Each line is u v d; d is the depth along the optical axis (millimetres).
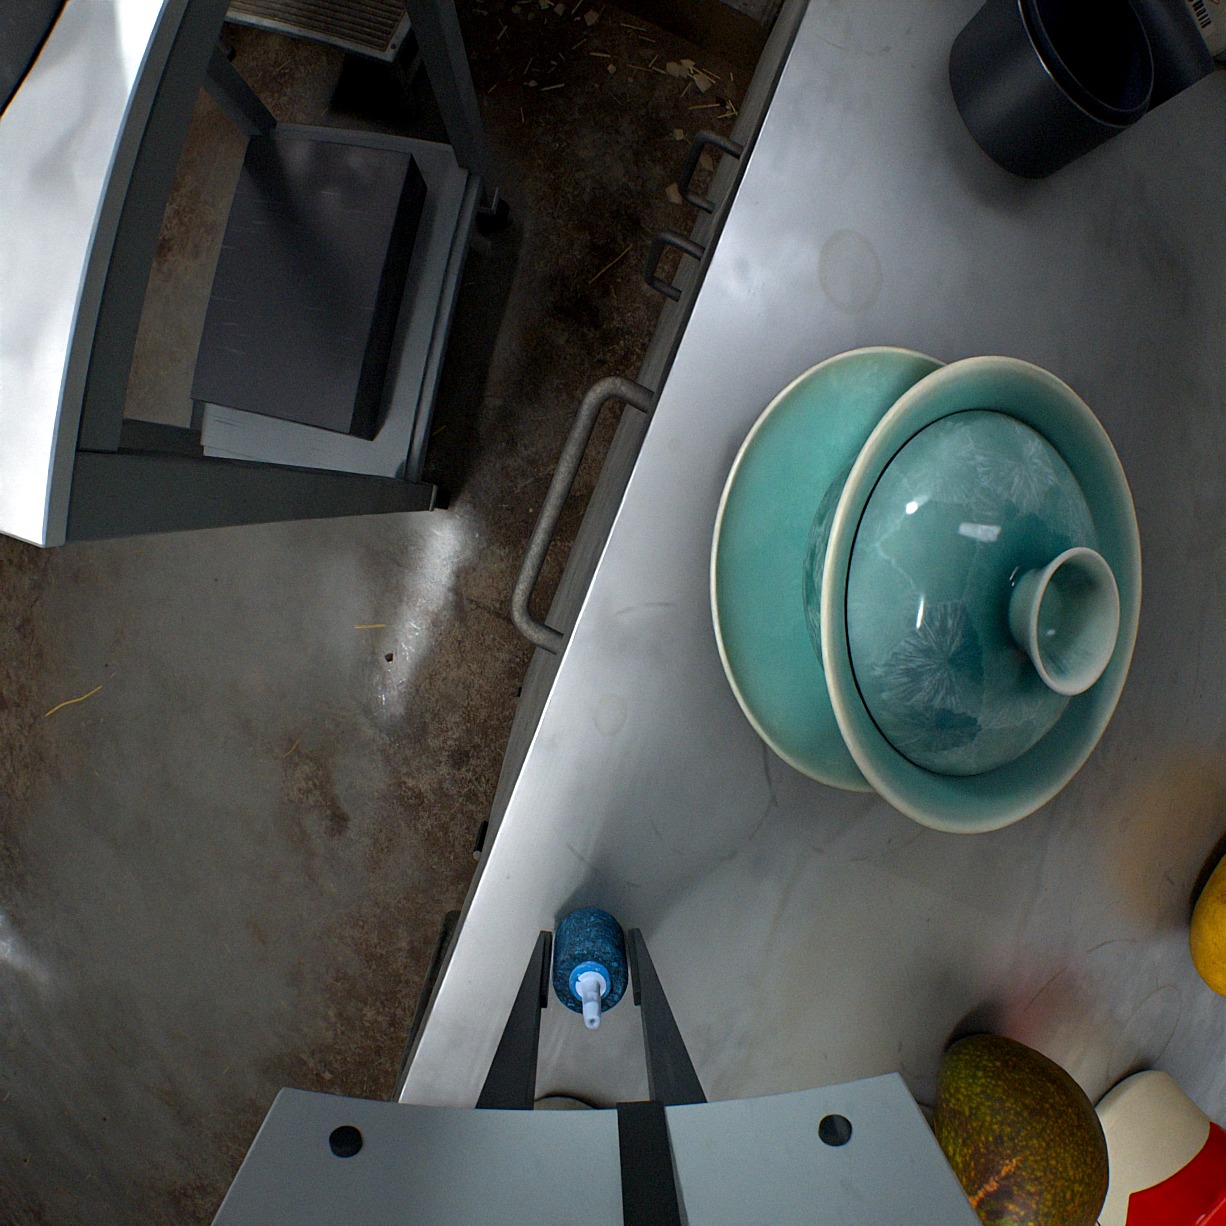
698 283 214
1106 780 222
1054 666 114
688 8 922
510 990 221
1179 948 237
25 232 196
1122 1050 242
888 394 190
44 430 207
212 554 1082
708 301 197
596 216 1042
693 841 217
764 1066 229
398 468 864
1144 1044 243
